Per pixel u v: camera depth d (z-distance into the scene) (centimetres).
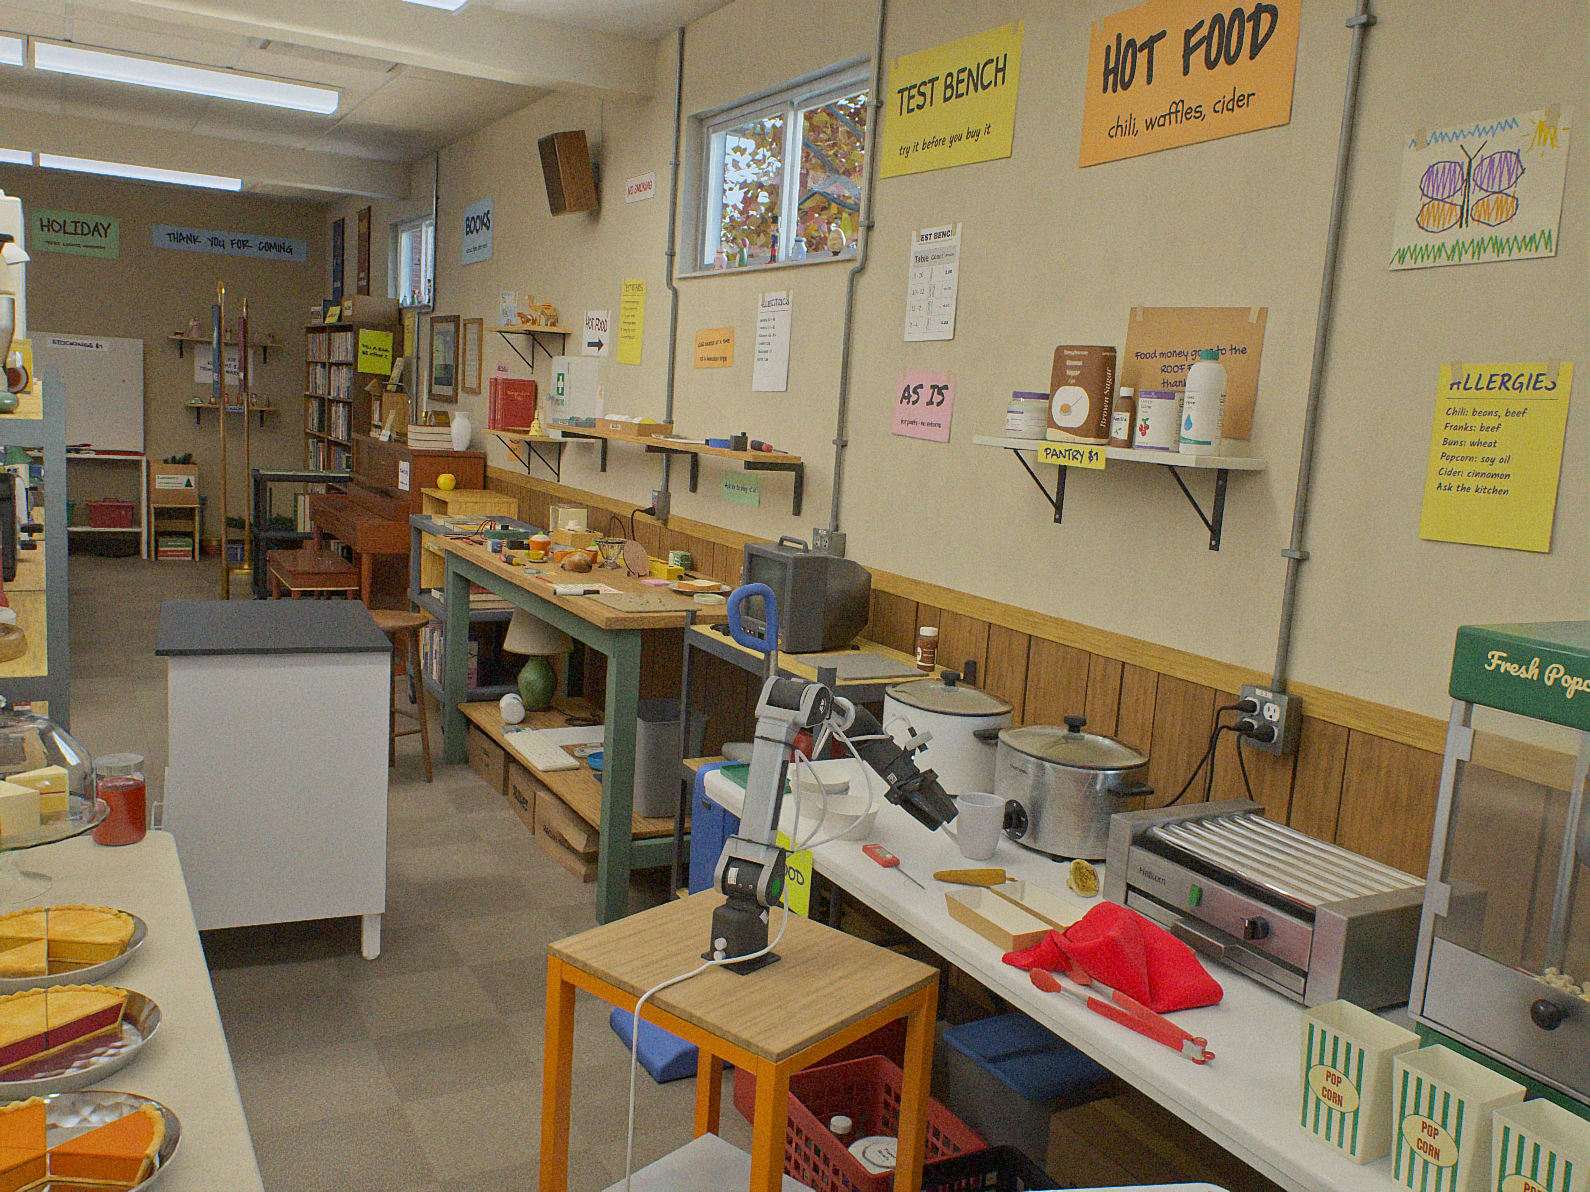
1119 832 209.5
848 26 366.8
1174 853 212.8
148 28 512.1
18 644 229.4
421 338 792.4
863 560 364.4
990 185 312.8
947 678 274.2
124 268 994.0
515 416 600.2
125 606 803.2
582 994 334.0
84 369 985.3
